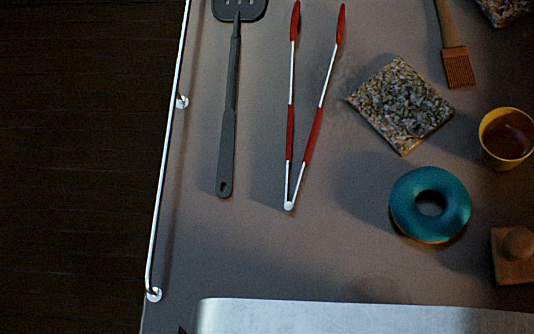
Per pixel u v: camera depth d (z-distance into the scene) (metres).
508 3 1.049
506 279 0.914
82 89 2.189
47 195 2.095
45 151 2.141
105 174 2.088
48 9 2.305
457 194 0.954
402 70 1.051
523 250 0.874
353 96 1.053
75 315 1.969
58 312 1.979
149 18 2.233
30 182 2.117
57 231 2.055
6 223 2.087
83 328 1.954
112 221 2.039
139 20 2.237
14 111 2.202
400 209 0.962
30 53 2.261
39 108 2.191
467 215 0.949
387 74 1.053
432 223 0.947
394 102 1.040
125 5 2.263
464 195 0.954
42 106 2.192
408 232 0.957
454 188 0.957
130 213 2.039
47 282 2.011
